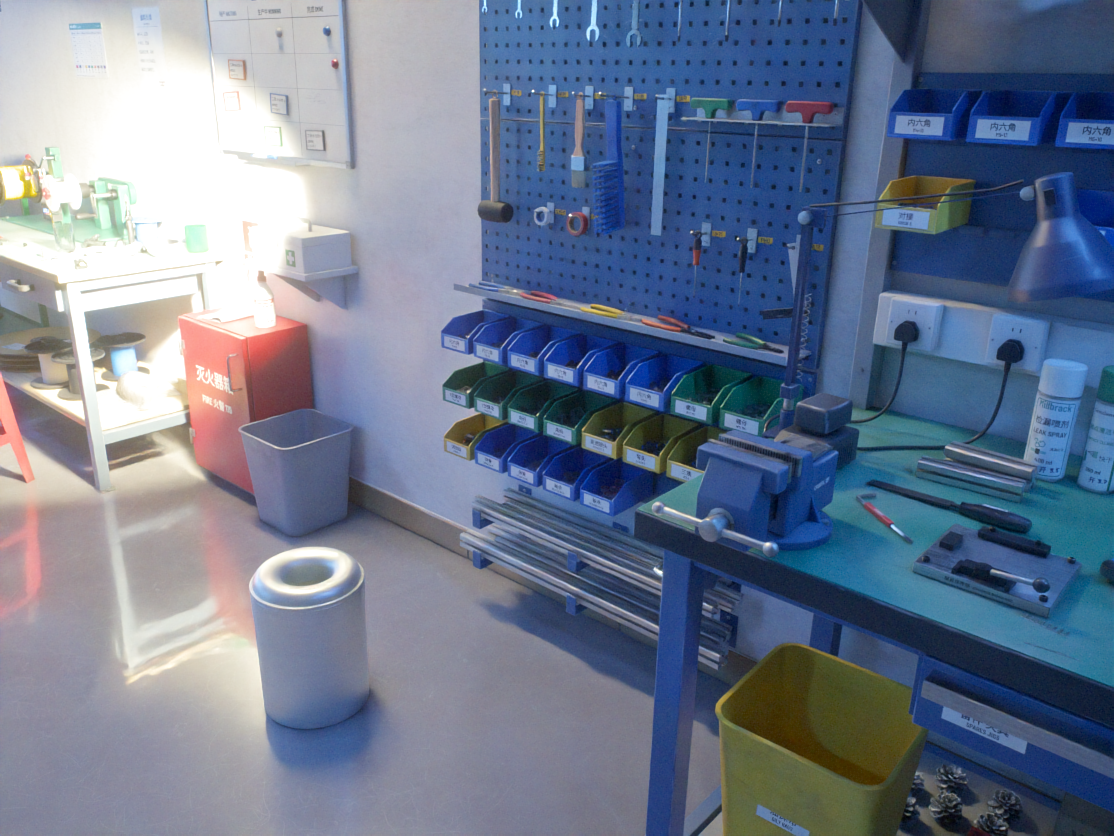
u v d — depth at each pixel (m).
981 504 1.400
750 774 1.496
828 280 1.898
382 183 2.772
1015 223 1.609
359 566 2.200
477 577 2.828
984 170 1.621
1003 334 1.601
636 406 2.287
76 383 3.618
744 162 1.943
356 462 3.233
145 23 3.445
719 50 1.919
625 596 2.339
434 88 2.528
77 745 2.102
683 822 1.635
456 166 2.546
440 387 2.826
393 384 2.980
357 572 2.163
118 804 1.936
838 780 1.375
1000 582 1.184
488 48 2.335
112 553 2.935
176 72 3.388
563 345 2.278
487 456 2.468
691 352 2.151
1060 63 1.541
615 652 2.471
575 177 2.205
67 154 4.172
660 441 2.204
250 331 3.105
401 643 2.496
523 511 2.566
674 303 2.149
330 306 3.106
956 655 1.130
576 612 2.379
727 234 2.012
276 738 2.134
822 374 1.968
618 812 1.934
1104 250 1.284
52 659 2.406
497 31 2.302
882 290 1.777
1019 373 1.703
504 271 2.491
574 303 2.322
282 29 2.894
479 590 2.757
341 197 2.920
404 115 2.634
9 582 2.761
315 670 2.111
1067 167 1.535
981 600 1.184
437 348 2.790
